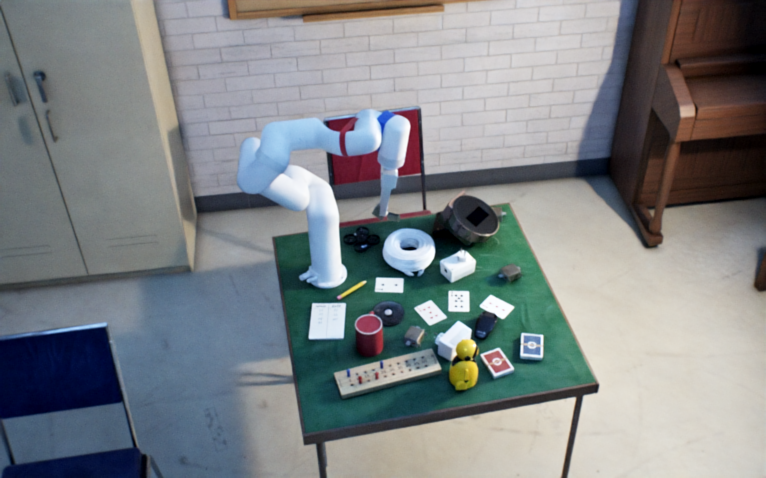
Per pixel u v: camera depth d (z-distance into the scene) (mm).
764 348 3536
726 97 3547
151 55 3375
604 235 4086
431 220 3056
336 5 3650
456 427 3266
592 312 3707
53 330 2494
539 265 2871
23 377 2539
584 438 3218
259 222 4204
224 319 3715
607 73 4066
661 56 3625
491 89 4039
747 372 3442
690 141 3926
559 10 3824
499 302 2742
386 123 2360
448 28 3809
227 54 3750
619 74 4079
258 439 3241
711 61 3614
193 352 3575
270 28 3699
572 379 2501
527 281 2813
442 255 2916
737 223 4134
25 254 3730
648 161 3974
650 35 3715
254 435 3255
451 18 3780
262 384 3441
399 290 2791
